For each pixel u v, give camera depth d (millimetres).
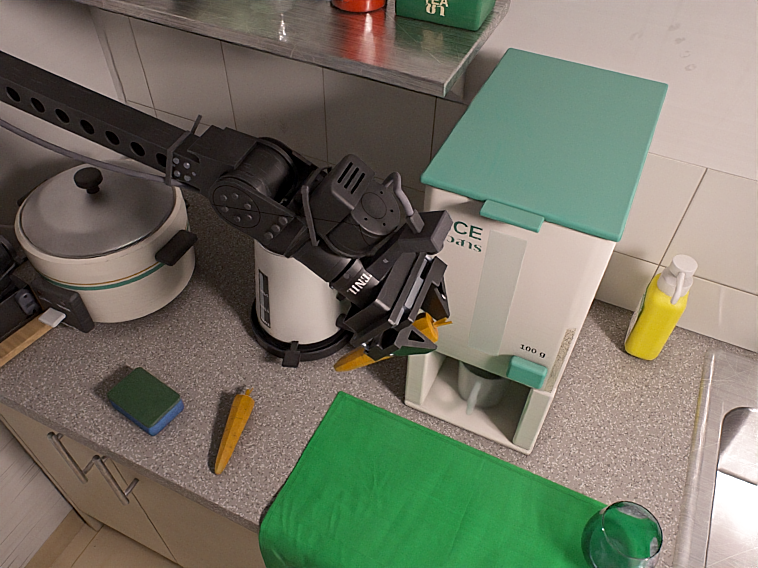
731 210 895
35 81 599
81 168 1023
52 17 1120
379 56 725
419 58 723
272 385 990
